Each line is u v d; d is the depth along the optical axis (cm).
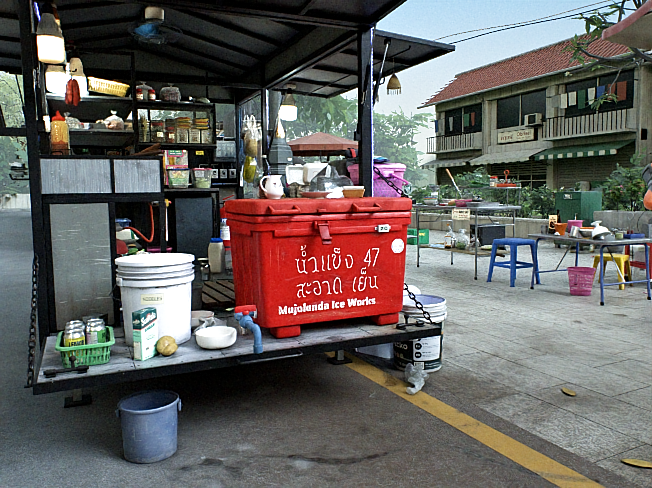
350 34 295.4
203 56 460.3
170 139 440.9
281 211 207.1
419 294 309.1
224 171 508.8
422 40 299.1
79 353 188.1
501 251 594.9
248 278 227.2
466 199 617.8
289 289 218.0
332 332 230.7
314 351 212.2
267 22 364.7
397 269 237.9
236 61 465.0
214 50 446.9
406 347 286.0
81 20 377.4
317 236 220.4
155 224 463.8
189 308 220.8
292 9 257.1
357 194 235.1
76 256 238.0
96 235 240.6
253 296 222.6
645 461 189.3
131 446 193.8
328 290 225.3
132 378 184.9
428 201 648.8
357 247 228.5
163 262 206.5
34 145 223.8
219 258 405.7
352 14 267.1
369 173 288.4
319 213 219.1
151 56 483.0
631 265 535.1
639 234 457.9
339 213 225.4
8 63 354.3
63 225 234.9
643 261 528.5
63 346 201.7
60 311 237.0
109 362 194.1
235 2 245.9
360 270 230.4
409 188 770.3
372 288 233.8
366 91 276.0
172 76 488.4
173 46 449.5
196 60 485.6
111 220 242.3
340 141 1221.5
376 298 235.2
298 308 220.6
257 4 250.1
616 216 771.2
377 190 305.0
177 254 232.0
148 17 338.9
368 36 282.2
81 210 237.4
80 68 298.8
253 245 216.0
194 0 238.4
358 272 230.1
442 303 285.1
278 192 228.5
